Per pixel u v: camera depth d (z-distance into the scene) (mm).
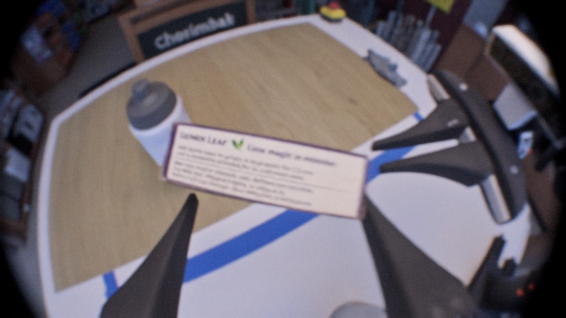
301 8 1233
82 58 2344
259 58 530
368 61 550
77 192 314
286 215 323
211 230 306
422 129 111
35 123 1330
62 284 210
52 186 313
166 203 322
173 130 84
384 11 2105
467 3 1087
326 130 408
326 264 285
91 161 355
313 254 293
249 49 555
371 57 534
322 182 78
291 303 255
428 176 364
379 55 546
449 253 281
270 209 328
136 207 314
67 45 2121
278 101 444
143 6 574
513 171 76
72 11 2364
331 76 500
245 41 582
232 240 300
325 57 546
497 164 86
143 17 629
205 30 808
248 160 81
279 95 454
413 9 1719
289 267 283
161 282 62
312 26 660
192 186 81
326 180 78
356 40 628
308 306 253
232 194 79
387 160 380
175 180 81
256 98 447
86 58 2312
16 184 901
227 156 81
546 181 913
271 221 318
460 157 95
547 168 883
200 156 82
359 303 227
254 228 311
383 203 335
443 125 108
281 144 81
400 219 320
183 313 235
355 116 432
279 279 273
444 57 1696
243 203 330
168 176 81
